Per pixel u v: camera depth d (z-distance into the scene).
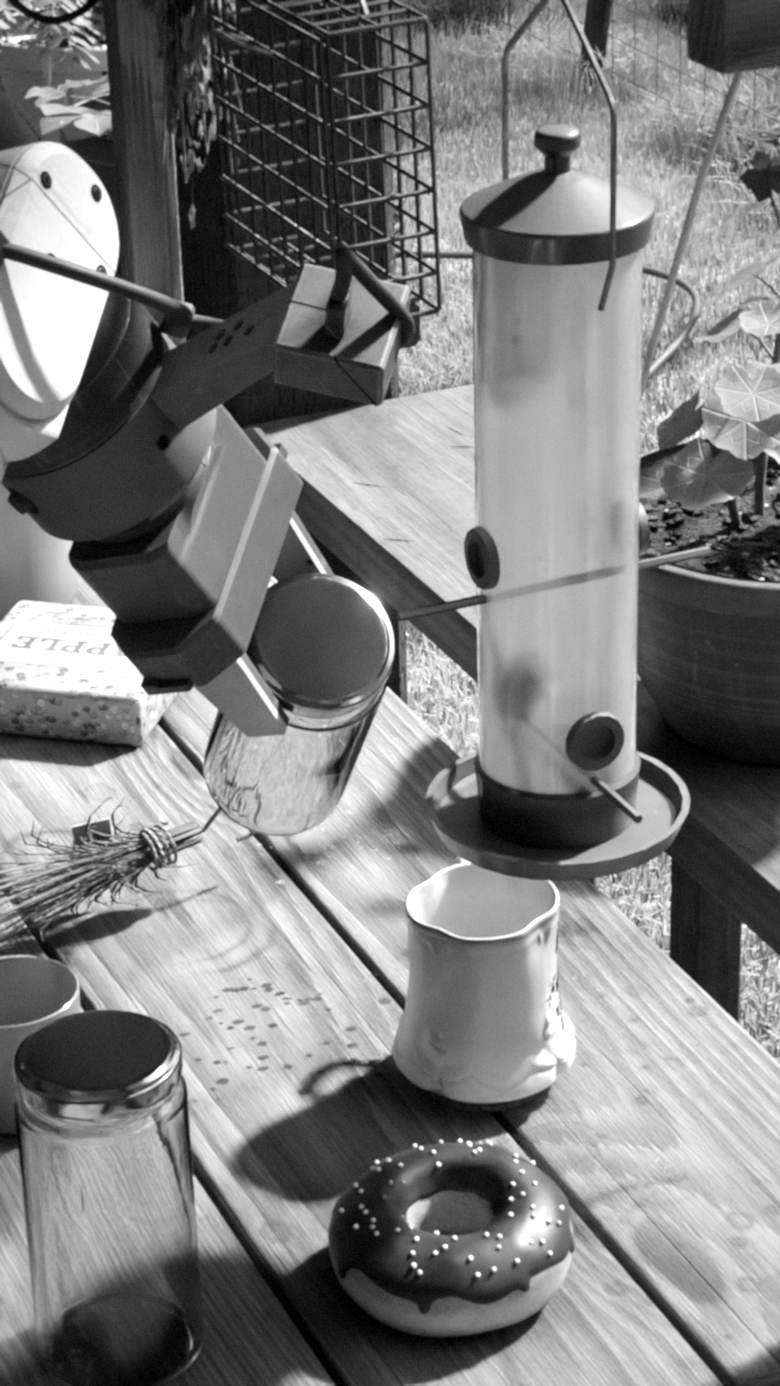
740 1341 1.207
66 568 1.859
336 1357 1.205
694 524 1.682
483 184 8.415
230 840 1.594
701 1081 1.377
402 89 1.299
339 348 1.075
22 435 1.058
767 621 1.574
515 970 1.323
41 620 1.775
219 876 1.559
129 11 1.873
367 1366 1.199
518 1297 1.201
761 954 4.699
